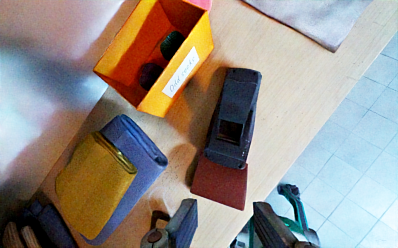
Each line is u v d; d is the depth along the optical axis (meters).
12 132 0.256
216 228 0.238
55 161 0.363
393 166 0.825
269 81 0.249
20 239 0.273
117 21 0.284
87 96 0.328
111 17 0.272
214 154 0.218
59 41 0.234
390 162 0.831
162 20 0.297
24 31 0.199
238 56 0.271
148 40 0.299
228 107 0.178
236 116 0.178
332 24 0.231
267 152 0.234
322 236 0.865
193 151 0.268
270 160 0.231
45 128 0.297
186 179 0.264
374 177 0.840
